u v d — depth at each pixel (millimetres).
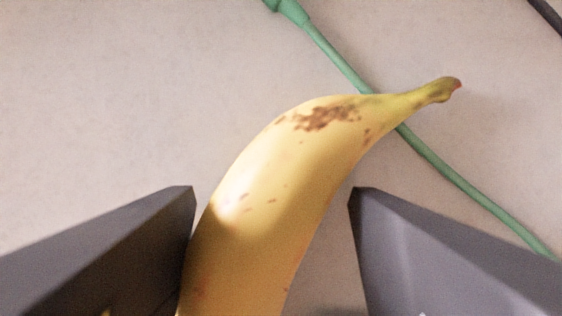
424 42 111
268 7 106
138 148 106
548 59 112
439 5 111
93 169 106
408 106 97
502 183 110
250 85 108
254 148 87
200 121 107
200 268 81
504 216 106
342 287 107
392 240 67
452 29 111
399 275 63
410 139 106
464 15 112
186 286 82
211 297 79
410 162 109
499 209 106
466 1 112
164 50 108
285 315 106
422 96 99
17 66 106
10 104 106
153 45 108
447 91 100
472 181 110
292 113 90
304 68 109
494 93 111
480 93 111
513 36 112
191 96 108
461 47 111
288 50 109
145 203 72
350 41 110
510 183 110
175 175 107
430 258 51
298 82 109
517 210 110
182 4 109
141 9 108
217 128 108
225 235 81
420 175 109
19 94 106
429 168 109
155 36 108
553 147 111
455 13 112
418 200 109
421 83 110
